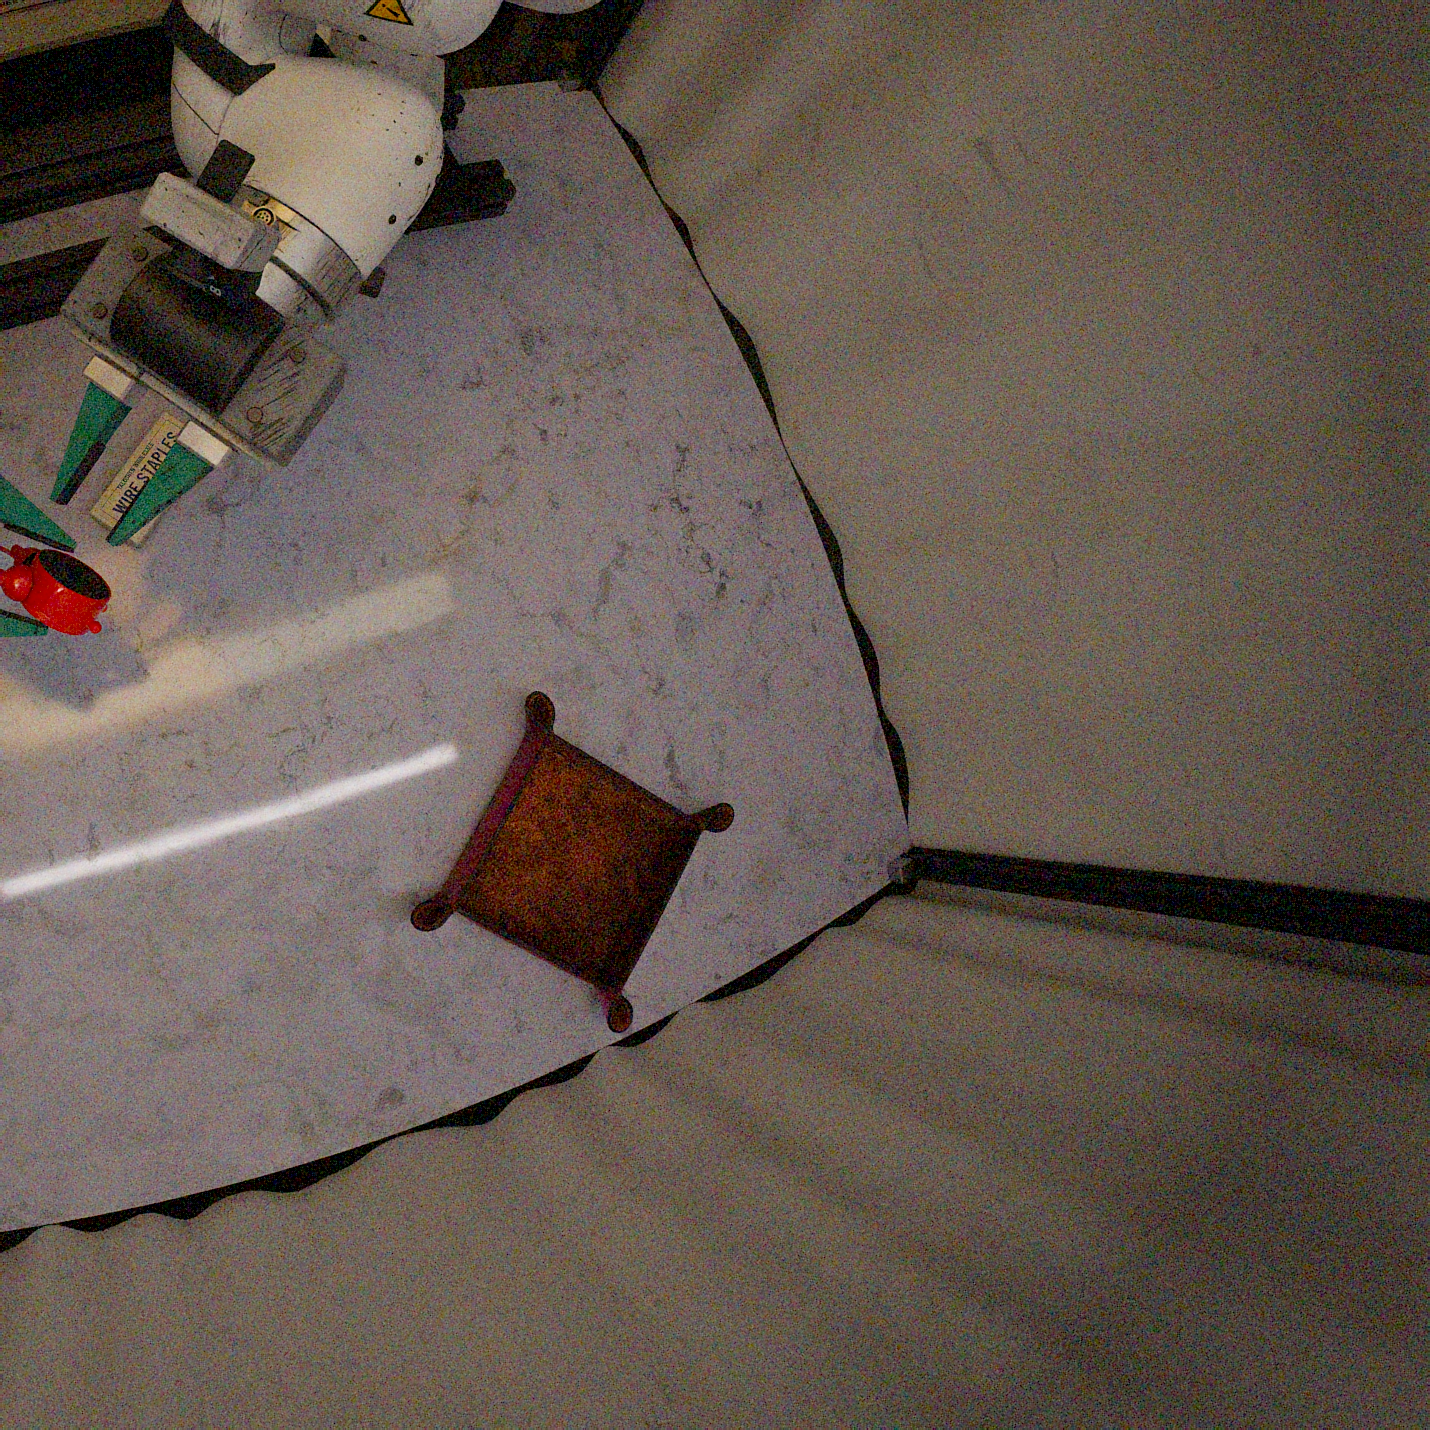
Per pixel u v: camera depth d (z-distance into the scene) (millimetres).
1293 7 170
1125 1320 136
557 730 577
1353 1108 139
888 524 547
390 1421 252
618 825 555
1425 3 127
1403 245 157
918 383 470
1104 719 359
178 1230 471
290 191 290
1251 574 254
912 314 465
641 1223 320
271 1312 350
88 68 1684
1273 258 210
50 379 645
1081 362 335
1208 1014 223
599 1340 253
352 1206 446
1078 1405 120
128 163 651
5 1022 526
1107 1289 149
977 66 337
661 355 654
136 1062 520
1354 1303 94
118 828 562
